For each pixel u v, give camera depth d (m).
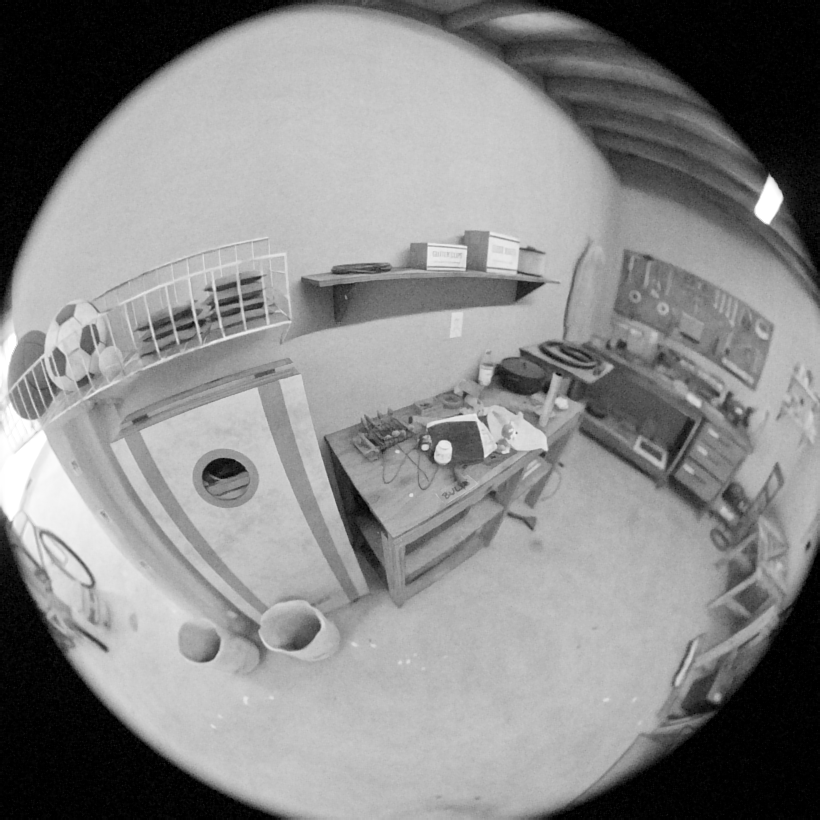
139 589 0.812
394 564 0.831
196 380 0.628
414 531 0.749
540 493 1.638
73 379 0.201
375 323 0.923
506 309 1.304
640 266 1.721
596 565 1.293
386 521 0.721
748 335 0.898
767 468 0.808
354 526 1.283
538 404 1.269
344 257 0.734
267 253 0.592
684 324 1.514
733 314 0.999
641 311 1.905
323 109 0.393
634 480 1.882
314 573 0.953
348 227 0.686
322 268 0.714
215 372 0.660
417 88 0.448
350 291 0.669
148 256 0.367
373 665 0.891
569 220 1.257
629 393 2.315
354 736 0.528
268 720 0.493
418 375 1.170
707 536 1.175
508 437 0.920
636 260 1.730
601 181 1.255
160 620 0.724
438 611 1.163
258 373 0.674
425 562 1.012
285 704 0.611
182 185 0.320
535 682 0.754
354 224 0.690
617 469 2.016
